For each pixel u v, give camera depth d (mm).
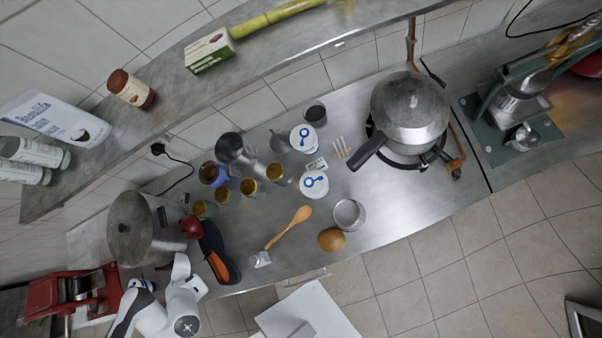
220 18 597
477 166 859
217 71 554
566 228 1317
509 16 895
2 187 876
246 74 528
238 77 532
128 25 522
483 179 843
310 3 500
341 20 494
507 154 818
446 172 893
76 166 663
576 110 786
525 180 1435
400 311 1524
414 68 981
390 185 945
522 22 901
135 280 1037
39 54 507
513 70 580
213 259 1062
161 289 1106
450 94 939
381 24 475
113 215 983
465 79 930
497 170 831
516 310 1305
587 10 850
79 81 597
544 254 1321
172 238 1011
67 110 509
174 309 612
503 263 1382
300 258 984
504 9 849
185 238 1088
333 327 1610
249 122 1124
